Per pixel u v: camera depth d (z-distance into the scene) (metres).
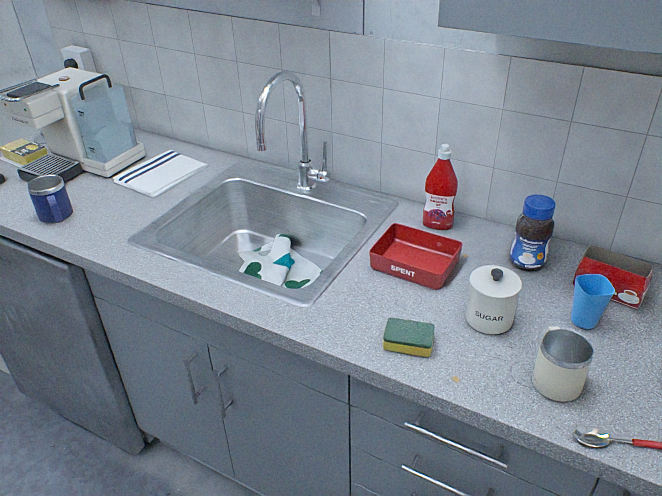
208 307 1.293
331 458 1.456
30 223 1.568
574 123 1.296
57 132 1.741
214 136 1.861
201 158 1.842
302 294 1.310
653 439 0.998
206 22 1.640
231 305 1.290
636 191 1.310
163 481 1.965
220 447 1.729
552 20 0.939
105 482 1.968
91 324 1.647
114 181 1.728
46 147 1.925
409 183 1.593
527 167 1.404
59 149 1.782
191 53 1.726
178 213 1.587
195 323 1.432
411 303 1.282
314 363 1.280
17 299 1.773
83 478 1.982
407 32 1.383
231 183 1.735
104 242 1.491
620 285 1.244
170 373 1.635
